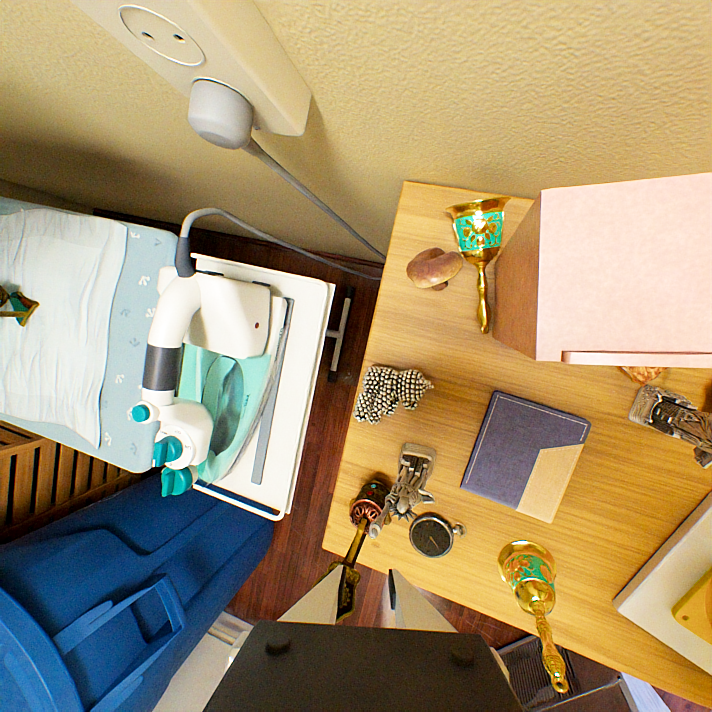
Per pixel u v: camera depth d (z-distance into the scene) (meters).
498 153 0.266
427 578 0.399
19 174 0.998
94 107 0.360
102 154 0.547
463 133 0.249
